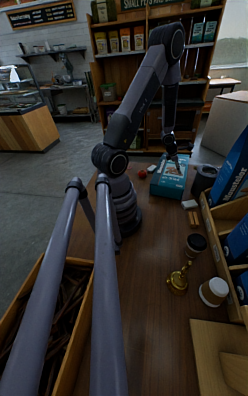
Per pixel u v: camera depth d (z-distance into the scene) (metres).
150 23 1.807
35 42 3.631
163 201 0.774
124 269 0.536
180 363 0.363
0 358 0.316
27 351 0.072
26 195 1.998
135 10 1.752
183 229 0.641
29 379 0.066
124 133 0.405
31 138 2.669
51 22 3.317
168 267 0.530
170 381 0.344
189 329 0.407
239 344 0.367
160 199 0.786
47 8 3.180
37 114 2.673
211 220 0.589
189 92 2.222
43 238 1.473
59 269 0.110
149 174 0.962
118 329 0.078
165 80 0.452
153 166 0.992
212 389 0.321
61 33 3.427
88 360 0.378
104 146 0.431
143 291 0.481
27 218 1.687
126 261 0.557
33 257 1.331
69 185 0.202
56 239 0.128
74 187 0.202
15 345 0.074
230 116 2.075
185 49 1.909
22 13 3.306
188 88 2.190
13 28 3.510
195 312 0.432
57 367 0.352
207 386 0.325
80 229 0.680
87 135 3.513
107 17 1.702
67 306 0.394
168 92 0.478
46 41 3.466
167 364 0.363
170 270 0.522
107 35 1.951
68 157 2.739
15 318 0.394
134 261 0.554
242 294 0.401
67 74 3.986
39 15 3.279
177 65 0.427
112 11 1.667
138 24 1.813
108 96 2.104
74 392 0.342
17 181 2.267
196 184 0.743
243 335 0.378
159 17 1.594
